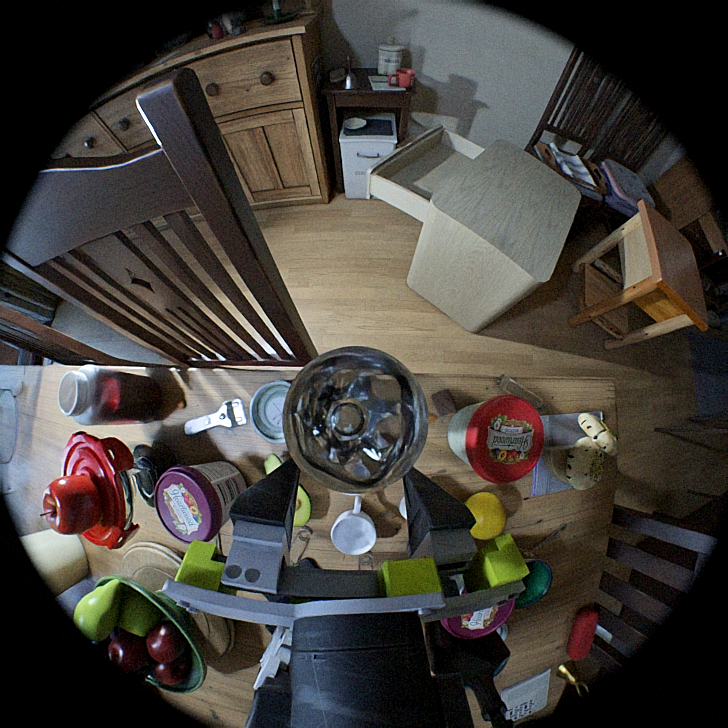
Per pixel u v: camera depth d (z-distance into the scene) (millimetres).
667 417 1125
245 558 74
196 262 1244
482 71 669
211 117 98
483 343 1180
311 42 485
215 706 239
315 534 336
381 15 466
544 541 327
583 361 1178
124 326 334
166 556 293
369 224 1285
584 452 305
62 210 105
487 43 526
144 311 307
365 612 58
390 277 1228
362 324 1184
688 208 702
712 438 1091
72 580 236
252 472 350
